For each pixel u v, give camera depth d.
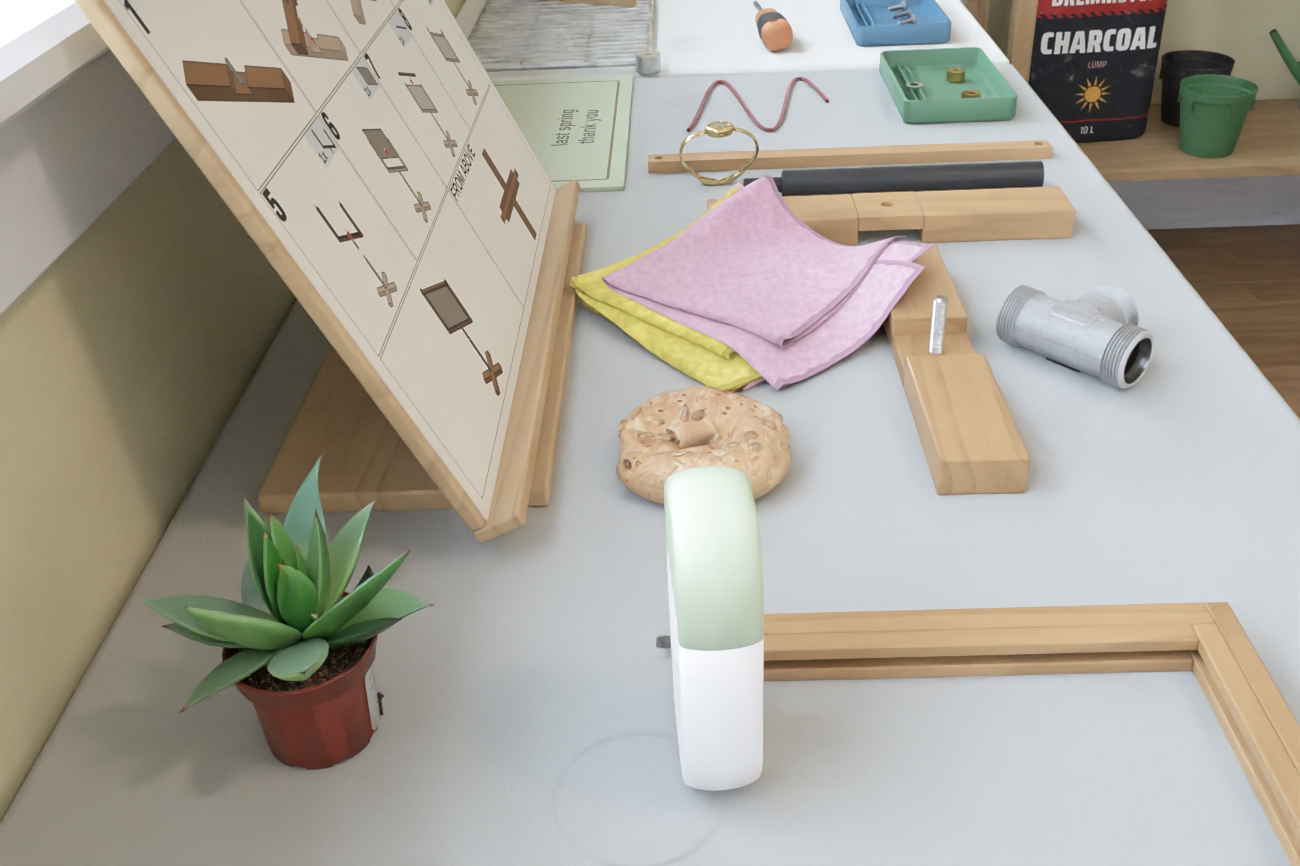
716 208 0.850
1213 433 0.664
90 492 0.571
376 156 0.640
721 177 1.009
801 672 0.517
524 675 0.530
